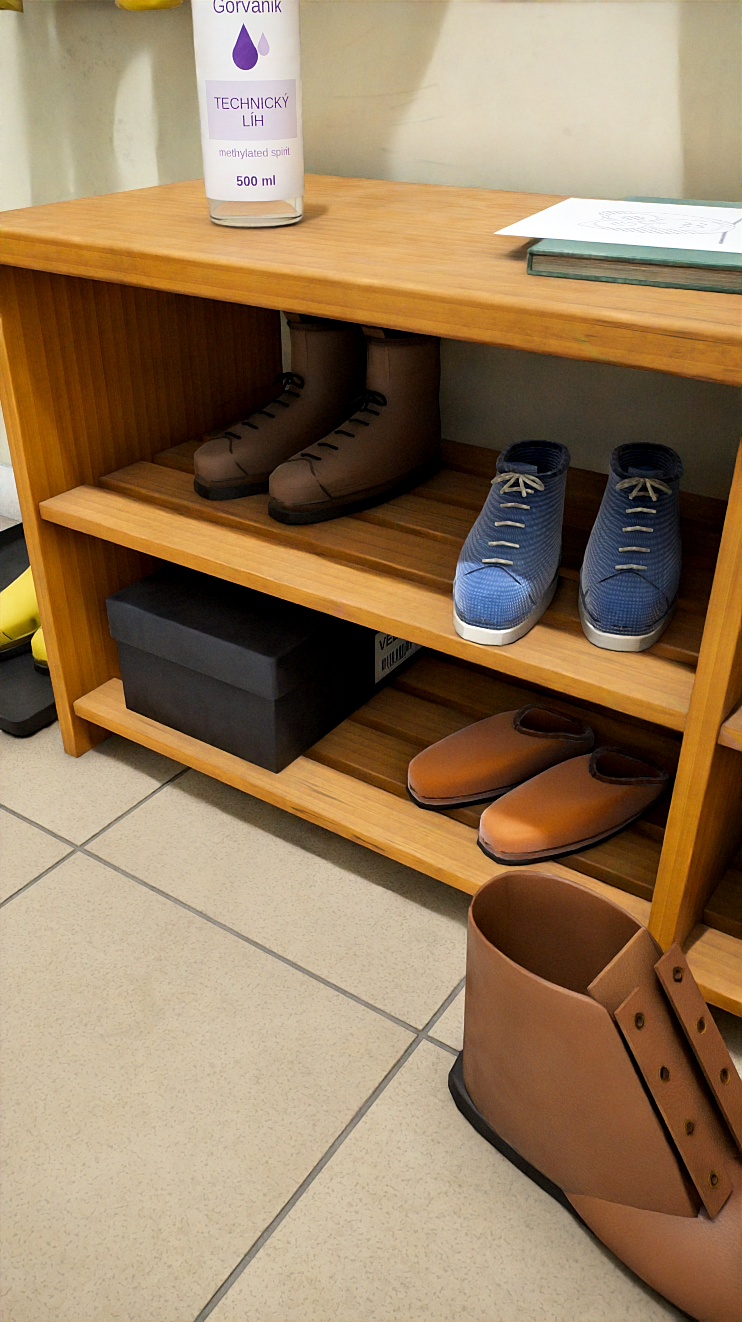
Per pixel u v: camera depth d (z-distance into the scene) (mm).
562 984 638
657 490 690
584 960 620
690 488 889
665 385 863
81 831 890
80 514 829
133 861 858
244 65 648
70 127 1104
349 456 811
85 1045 705
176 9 971
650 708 602
